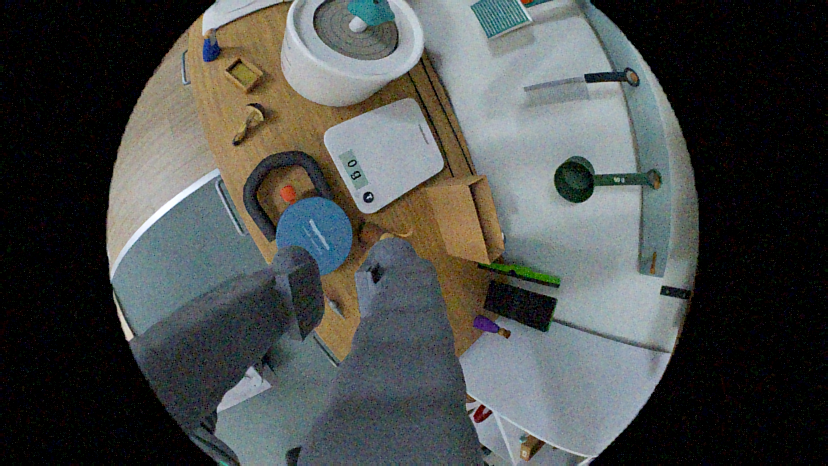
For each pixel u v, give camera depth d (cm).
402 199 44.4
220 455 29.2
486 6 25.3
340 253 35.8
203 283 88.8
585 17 17.1
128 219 62.0
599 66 21.8
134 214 64.6
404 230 45.2
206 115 26.0
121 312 51.1
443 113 47.4
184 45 59.0
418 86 43.8
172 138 73.2
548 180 41.3
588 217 37.5
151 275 72.3
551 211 44.1
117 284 53.9
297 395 115.0
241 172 30.3
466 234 43.1
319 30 23.6
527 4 20.6
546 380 42.4
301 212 32.4
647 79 14.2
